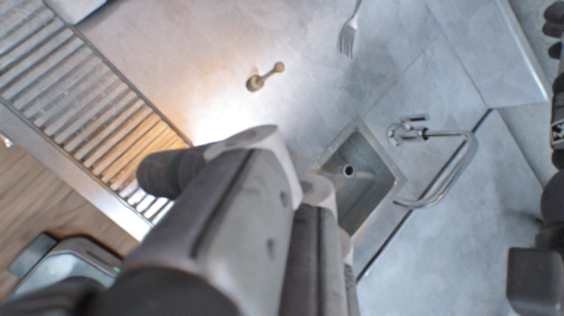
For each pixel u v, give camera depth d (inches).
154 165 2.64
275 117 16.71
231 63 15.67
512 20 17.46
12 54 12.45
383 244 20.39
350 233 19.30
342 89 18.15
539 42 18.46
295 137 17.21
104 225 43.19
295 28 16.84
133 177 15.30
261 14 16.10
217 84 15.47
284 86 16.80
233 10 15.55
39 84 12.83
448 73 21.16
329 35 17.63
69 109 14.15
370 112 18.97
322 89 17.66
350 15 18.06
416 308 21.30
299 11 16.87
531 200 25.33
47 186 40.49
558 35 9.33
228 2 15.44
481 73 21.01
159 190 2.61
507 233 24.44
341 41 17.41
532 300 4.62
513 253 5.19
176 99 14.80
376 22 18.76
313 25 17.23
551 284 4.60
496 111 23.16
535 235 7.49
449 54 21.10
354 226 19.55
